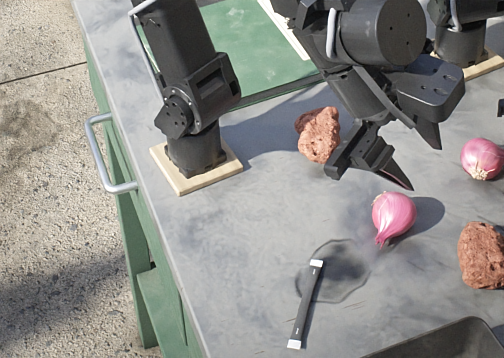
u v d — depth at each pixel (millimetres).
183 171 1200
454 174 1194
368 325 1038
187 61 1112
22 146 2584
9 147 2585
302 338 1031
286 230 1143
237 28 1407
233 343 1031
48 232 2355
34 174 2504
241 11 1437
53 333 2136
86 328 2140
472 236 1073
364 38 865
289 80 1315
